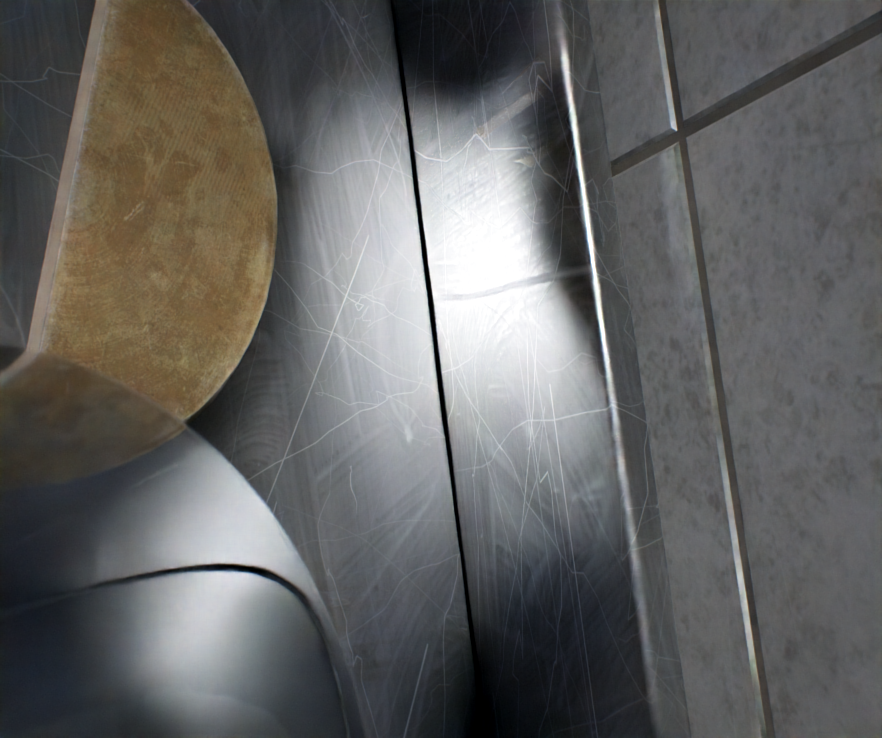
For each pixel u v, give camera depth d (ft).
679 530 0.966
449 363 1.173
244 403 1.043
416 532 1.146
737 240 0.879
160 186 0.923
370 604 1.097
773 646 0.873
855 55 0.763
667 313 0.960
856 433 0.785
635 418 0.934
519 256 1.033
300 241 1.111
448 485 1.182
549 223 0.984
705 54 0.897
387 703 1.092
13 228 0.931
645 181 0.975
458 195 1.130
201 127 0.958
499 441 1.089
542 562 1.033
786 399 0.843
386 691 1.094
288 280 1.095
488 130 1.068
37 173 0.951
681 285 0.941
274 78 1.121
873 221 0.759
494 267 1.075
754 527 0.883
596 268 0.933
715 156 0.895
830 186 0.791
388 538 1.123
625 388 0.932
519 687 1.087
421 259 1.207
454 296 1.153
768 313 0.854
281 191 1.106
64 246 0.863
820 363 0.810
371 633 1.093
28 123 0.953
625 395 0.930
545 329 1.002
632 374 0.940
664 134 0.952
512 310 1.051
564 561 0.999
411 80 1.208
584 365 0.951
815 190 0.803
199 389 0.928
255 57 1.110
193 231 0.938
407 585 1.129
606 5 1.009
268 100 1.112
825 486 0.814
